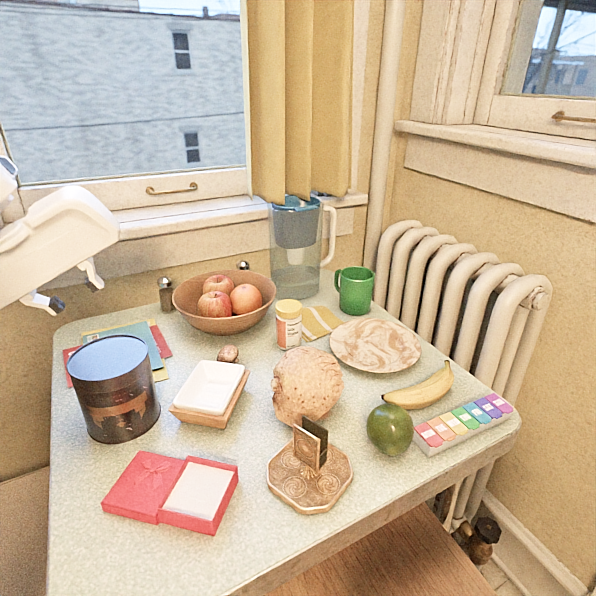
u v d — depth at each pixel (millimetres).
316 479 568
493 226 975
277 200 944
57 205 434
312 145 1019
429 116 1046
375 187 1161
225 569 470
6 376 947
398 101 1146
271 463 590
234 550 489
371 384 757
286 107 934
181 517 499
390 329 896
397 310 1091
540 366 943
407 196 1217
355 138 1107
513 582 1144
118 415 601
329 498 543
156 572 466
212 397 686
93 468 585
